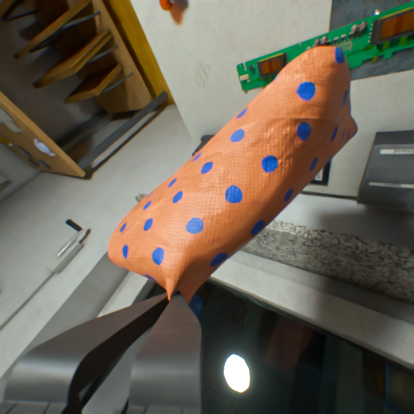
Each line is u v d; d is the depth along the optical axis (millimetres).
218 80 420
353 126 240
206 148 166
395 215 455
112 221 802
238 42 352
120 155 1236
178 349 59
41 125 1486
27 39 1369
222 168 134
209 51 385
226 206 126
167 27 388
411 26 252
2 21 1270
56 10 1247
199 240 122
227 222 126
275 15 305
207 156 151
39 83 1289
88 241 768
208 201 130
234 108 453
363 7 263
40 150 1058
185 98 494
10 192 1408
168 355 57
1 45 1280
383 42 276
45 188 1287
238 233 129
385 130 352
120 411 76
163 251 124
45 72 1463
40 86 1310
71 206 1005
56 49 1496
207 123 522
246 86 401
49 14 1294
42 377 57
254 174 129
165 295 119
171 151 1037
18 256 861
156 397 52
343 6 270
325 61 125
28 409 54
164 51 427
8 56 1310
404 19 251
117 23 1266
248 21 324
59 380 56
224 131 157
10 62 1320
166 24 385
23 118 856
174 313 89
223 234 126
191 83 455
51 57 1479
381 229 444
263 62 349
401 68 289
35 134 905
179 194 148
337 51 125
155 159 1038
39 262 783
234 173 130
